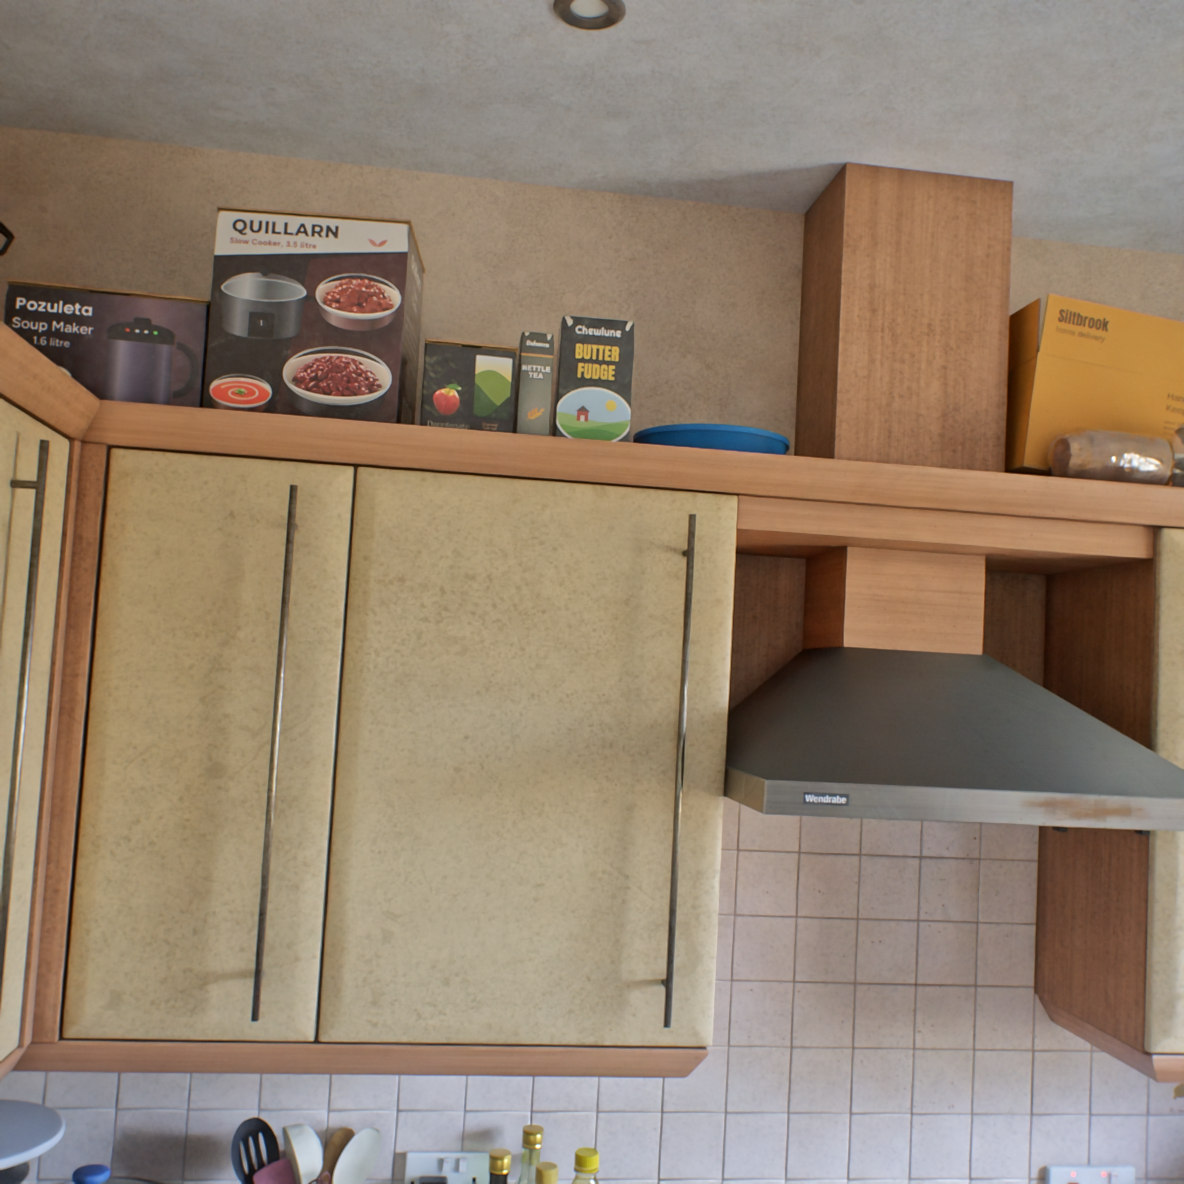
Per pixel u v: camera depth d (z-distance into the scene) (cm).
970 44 140.0
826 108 157.3
